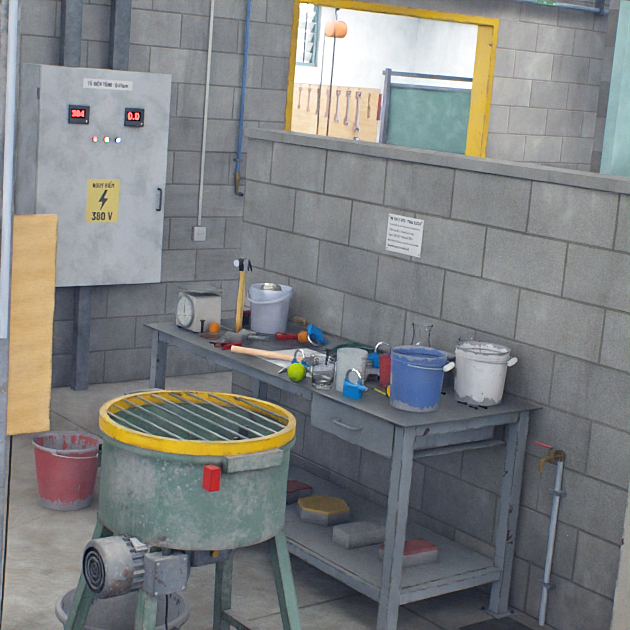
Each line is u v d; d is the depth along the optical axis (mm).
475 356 4484
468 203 4852
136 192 7204
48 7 6940
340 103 14130
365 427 4377
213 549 3419
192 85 7586
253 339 5184
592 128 9815
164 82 7172
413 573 4556
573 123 9673
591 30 9587
